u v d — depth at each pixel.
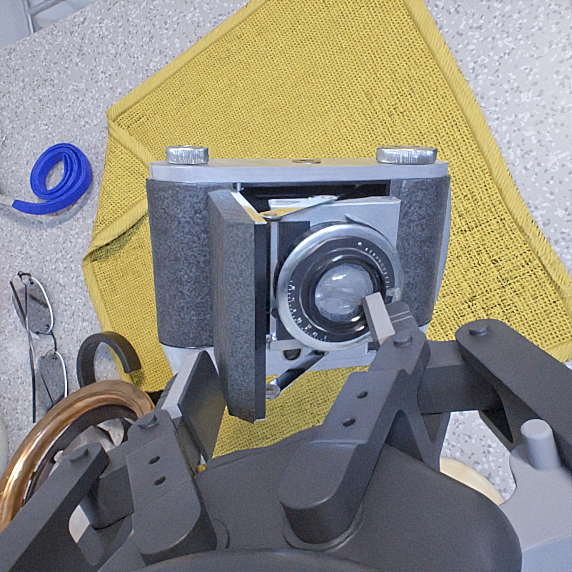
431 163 0.218
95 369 0.469
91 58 0.490
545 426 0.094
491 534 0.081
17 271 0.511
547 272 0.333
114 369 0.461
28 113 0.516
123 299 0.460
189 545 0.091
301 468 0.094
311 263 0.178
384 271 0.186
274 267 0.190
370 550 0.084
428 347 0.136
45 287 0.497
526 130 0.345
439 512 0.086
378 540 0.086
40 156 0.491
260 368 0.158
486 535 0.081
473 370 0.129
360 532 0.088
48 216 0.500
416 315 0.236
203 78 0.441
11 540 0.122
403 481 0.095
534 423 0.096
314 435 0.117
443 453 0.352
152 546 0.091
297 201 0.192
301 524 0.087
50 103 0.506
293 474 0.094
